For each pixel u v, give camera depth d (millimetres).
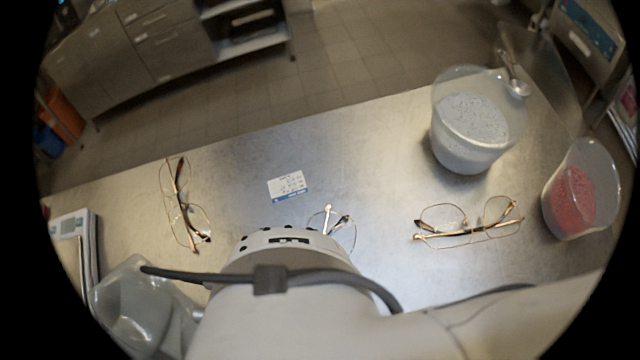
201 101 1635
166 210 297
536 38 1246
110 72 1304
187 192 330
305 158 347
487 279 237
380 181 321
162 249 283
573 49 1217
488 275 239
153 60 1391
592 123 1266
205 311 76
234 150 362
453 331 55
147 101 1712
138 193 332
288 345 52
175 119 1574
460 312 62
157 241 289
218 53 1632
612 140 1160
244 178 337
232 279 78
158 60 1407
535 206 273
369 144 350
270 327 58
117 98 1474
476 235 269
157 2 1129
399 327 62
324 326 62
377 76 1611
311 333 58
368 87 1567
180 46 1399
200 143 1448
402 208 299
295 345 52
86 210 284
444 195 302
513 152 321
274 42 1628
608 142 1159
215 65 1825
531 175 298
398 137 352
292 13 2077
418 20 1923
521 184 294
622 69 967
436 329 57
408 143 346
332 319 66
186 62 1499
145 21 1179
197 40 1413
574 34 1162
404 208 299
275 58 1787
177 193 323
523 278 226
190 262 275
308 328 60
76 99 1297
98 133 1601
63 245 230
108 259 267
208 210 314
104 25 1057
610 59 894
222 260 277
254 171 342
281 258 97
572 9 1090
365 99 1519
